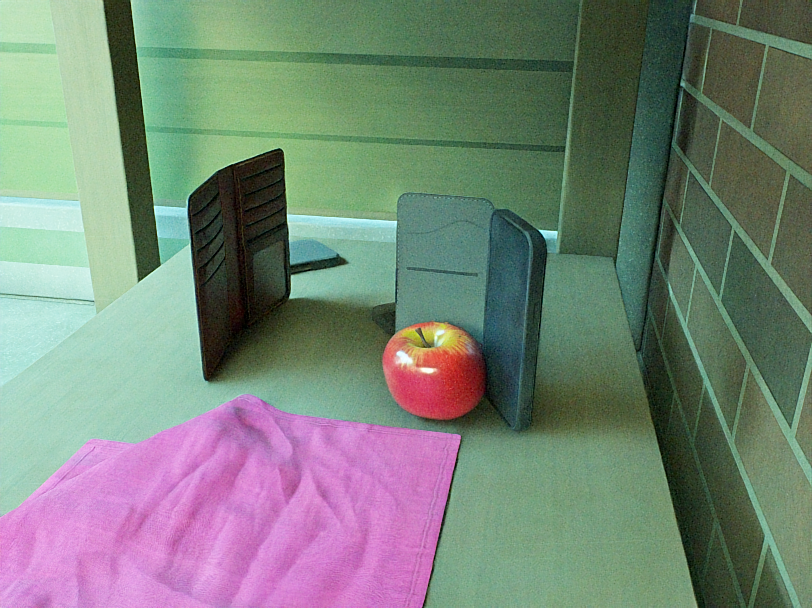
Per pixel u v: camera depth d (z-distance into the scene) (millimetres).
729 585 605
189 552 446
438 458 539
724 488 639
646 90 977
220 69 1084
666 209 1001
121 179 1000
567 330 740
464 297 628
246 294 719
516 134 1054
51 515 451
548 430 577
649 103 982
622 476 525
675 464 831
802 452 477
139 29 1081
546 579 434
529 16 995
